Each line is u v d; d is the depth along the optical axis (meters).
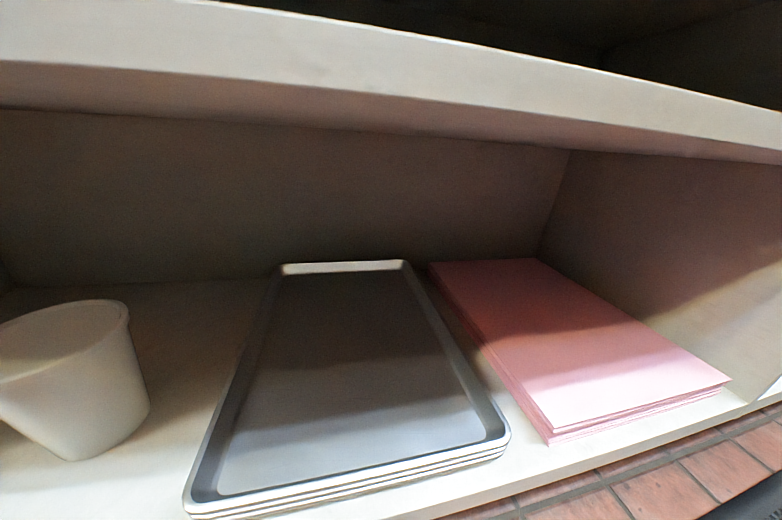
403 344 0.414
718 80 0.392
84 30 0.067
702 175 0.417
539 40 0.528
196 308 0.494
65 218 0.477
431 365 0.378
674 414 0.349
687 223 0.439
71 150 0.435
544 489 0.364
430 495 0.253
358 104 0.117
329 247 0.627
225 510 0.199
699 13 0.384
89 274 0.529
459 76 0.093
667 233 0.468
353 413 0.303
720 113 0.127
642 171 0.505
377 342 0.414
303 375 0.347
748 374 0.370
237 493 0.225
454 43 0.088
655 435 0.320
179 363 0.375
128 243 0.521
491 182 0.648
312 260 0.632
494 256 0.756
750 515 0.332
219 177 0.508
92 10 0.065
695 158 0.425
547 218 0.739
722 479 0.381
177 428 0.292
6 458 0.246
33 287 0.511
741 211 0.375
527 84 0.099
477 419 0.306
